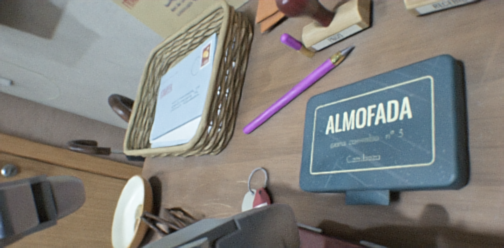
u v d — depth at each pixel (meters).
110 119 1.466
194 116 0.465
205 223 0.106
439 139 0.194
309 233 0.243
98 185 1.504
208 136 0.386
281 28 0.385
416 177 0.198
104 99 1.194
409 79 0.220
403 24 0.257
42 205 0.177
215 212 0.386
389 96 0.228
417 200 0.212
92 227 1.473
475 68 0.206
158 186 0.534
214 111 0.386
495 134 0.187
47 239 1.372
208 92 0.382
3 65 1.029
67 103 1.333
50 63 0.948
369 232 0.232
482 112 0.196
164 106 0.564
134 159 1.084
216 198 0.393
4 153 1.318
